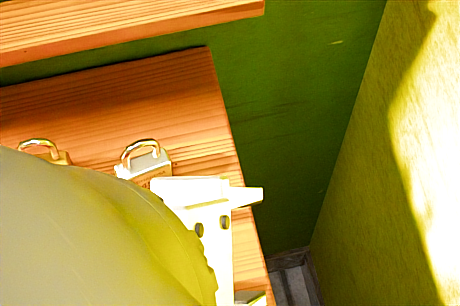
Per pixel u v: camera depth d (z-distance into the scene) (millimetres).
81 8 672
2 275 188
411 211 938
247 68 934
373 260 1133
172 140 827
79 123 831
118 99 841
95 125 831
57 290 193
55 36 653
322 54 944
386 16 888
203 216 385
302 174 1238
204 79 851
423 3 780
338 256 1330
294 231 1454
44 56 667
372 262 1140
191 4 675
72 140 825
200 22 676
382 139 989
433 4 758
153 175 787
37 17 668
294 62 946
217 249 399
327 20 884
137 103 840
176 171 817
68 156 783
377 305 1157
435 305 918
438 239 870
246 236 796
